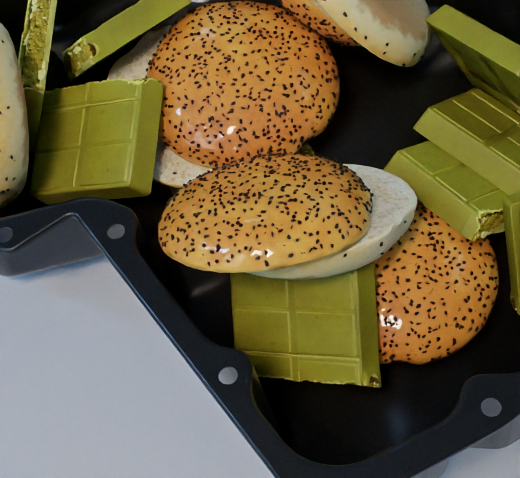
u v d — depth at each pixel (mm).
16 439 664
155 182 698
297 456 530
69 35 741
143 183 633
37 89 643
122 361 679
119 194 642
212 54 654
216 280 690
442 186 630
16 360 678
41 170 670
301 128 646
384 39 643
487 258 634
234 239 558
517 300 643
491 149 649
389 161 647
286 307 621
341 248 561
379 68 722
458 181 639
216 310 682
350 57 727
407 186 620
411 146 653
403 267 622
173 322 569
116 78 648
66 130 664
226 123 641
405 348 615
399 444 528
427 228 634
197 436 665
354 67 723
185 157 653
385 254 627
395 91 717
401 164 642
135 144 631
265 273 581
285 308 621
